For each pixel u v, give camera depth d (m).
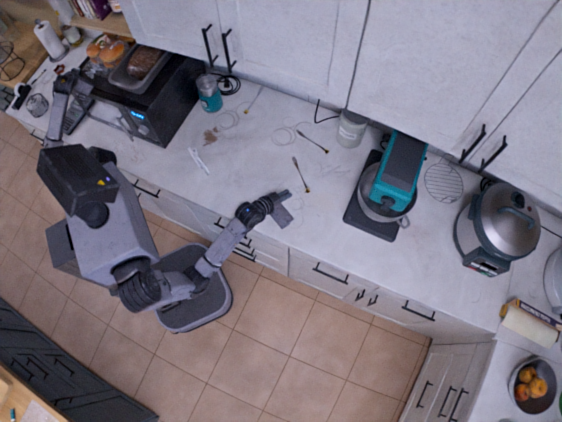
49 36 1.603
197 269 1.253
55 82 1.075
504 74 0.640
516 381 1.172
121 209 0.939
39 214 2.415
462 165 1.479
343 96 0.965
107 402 1.647
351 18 0.708
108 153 1.081
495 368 1.198
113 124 1.516
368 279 1.335
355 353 2.093
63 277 2.254
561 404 1.116
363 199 1.371
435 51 0.690
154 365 2.070
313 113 1.580
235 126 1.561
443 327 1.618
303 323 2.160
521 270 1.328
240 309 2.192
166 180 1.479
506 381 1.176
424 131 0.935
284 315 2.178
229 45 0.964
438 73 0.741
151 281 0.940
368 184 1.379
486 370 1.210
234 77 1.651
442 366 1.679
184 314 1.931
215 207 1.436
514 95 0.663
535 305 1.274
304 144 1.527
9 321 1.798
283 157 1.507
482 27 0.572
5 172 2.551
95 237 0.913
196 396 2.009
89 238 0.912
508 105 0.698
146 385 2.025
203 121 1.573
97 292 2.223
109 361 2.070
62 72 1.722
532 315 1.207
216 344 2.120
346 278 1.456
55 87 1.084
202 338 2.132
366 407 1.977
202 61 1.465
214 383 2.039
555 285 1.216
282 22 0.814
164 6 0.909
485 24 0.563
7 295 2.198
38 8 1.703
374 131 1.547
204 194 1.455
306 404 1.993
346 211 1.395
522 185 0.905
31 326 1.994
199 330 2.149
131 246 0.904
